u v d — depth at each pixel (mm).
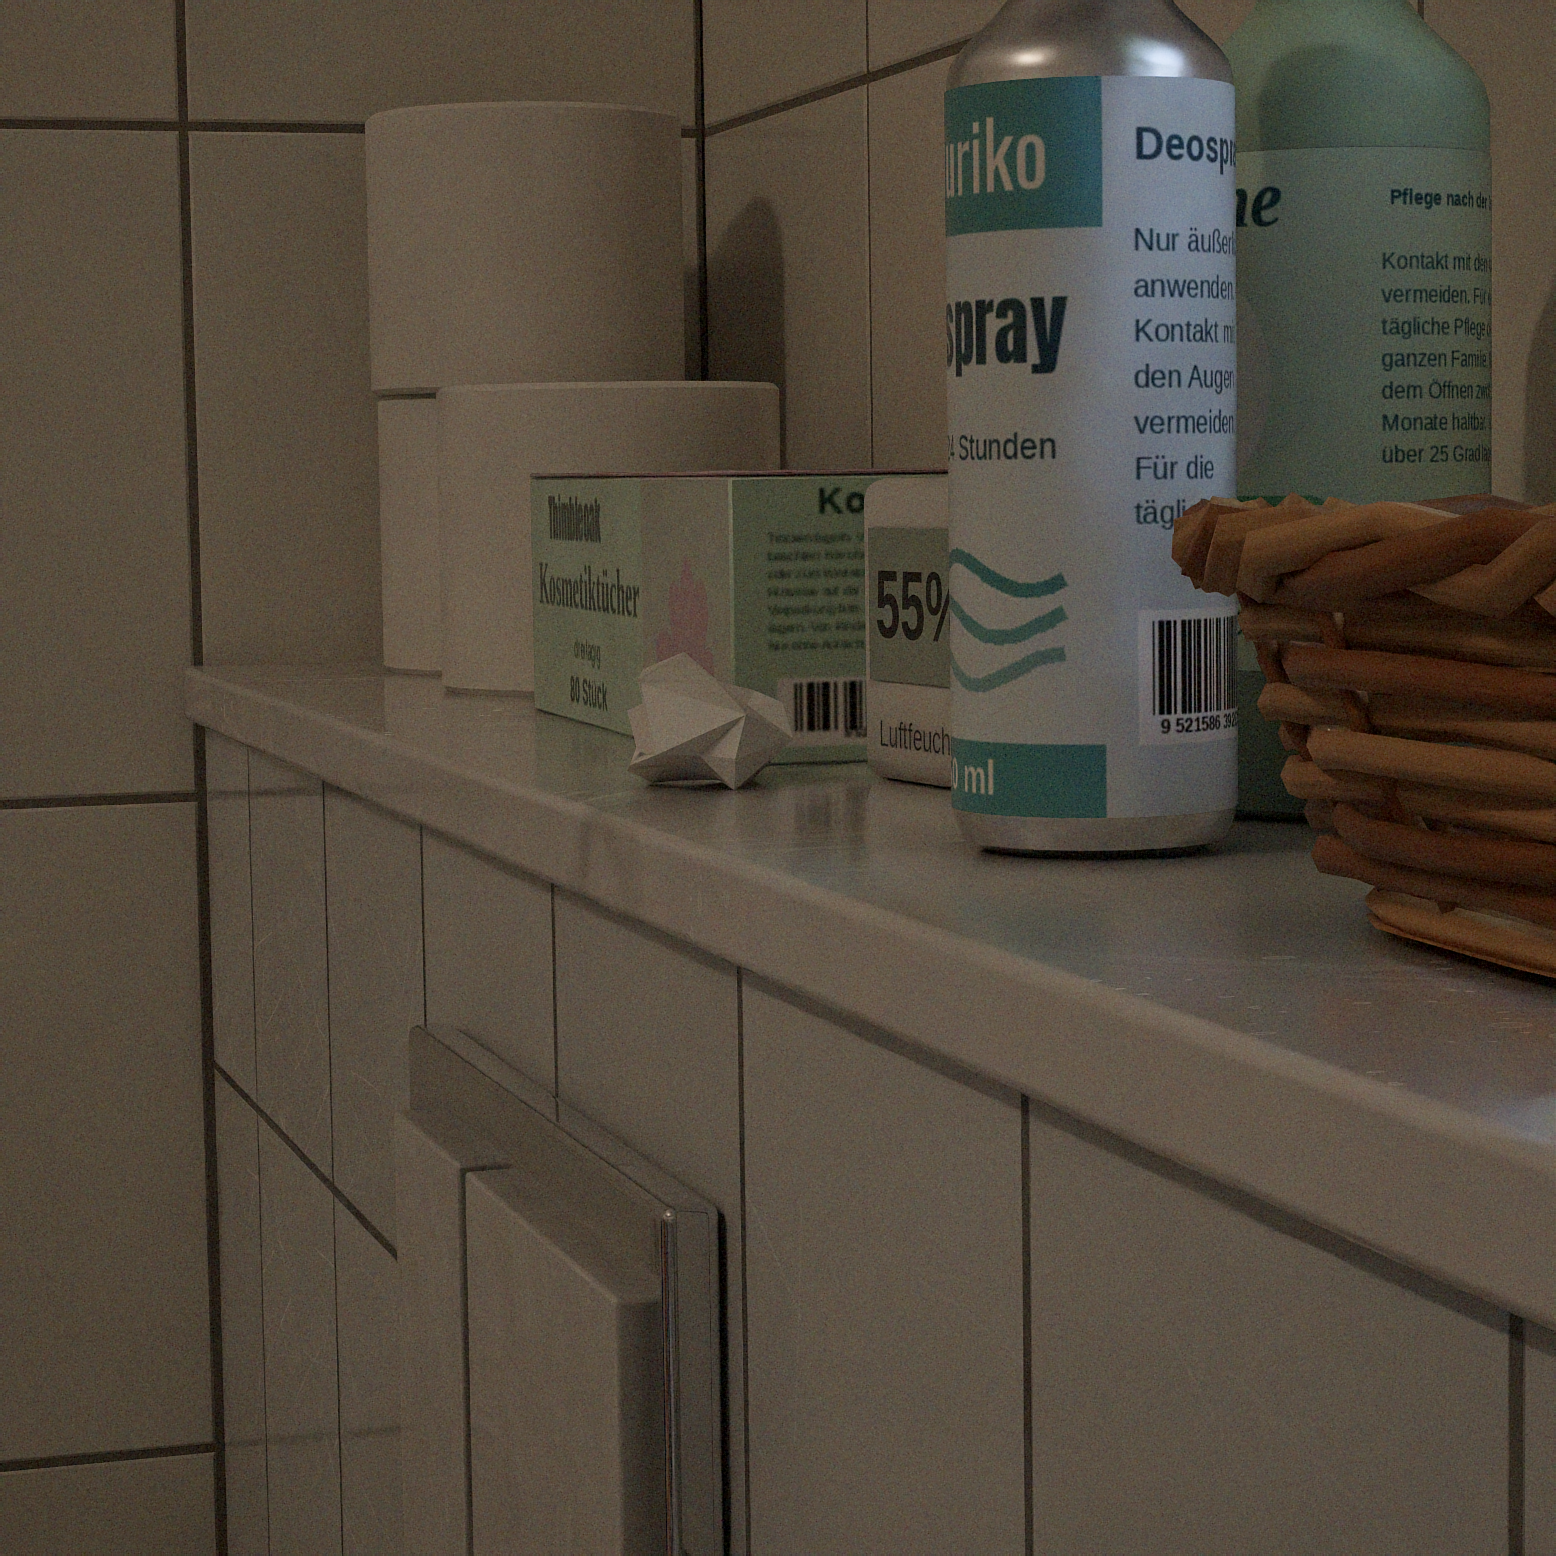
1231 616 656
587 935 796
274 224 1358
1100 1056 489
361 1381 1087
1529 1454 395
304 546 1371
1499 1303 385
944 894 600
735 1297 694
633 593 951
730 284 1375
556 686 1046
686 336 1408
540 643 1065
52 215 1334
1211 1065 453
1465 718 480
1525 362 793
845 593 865
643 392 1126
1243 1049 445
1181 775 646
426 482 1260
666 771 813
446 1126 886
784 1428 666
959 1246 570
